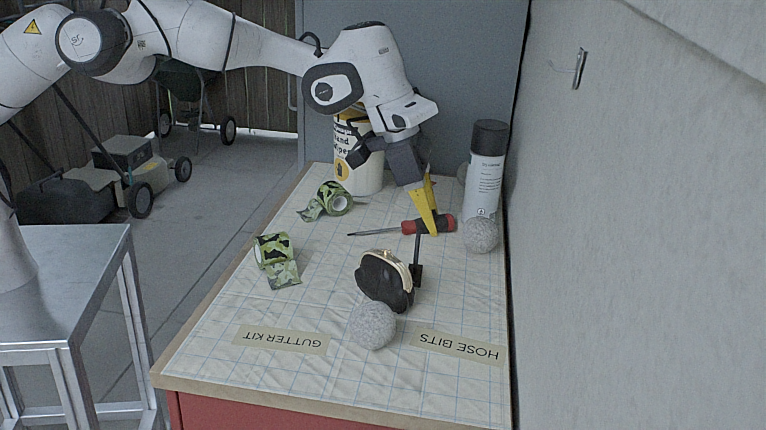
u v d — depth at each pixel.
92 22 0.907
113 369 1.971
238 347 0.773
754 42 0.216
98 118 3.325
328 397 0.701
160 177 3.088
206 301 0.862
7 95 0.994
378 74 0.935
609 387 0.349
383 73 0.935
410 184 0.985
